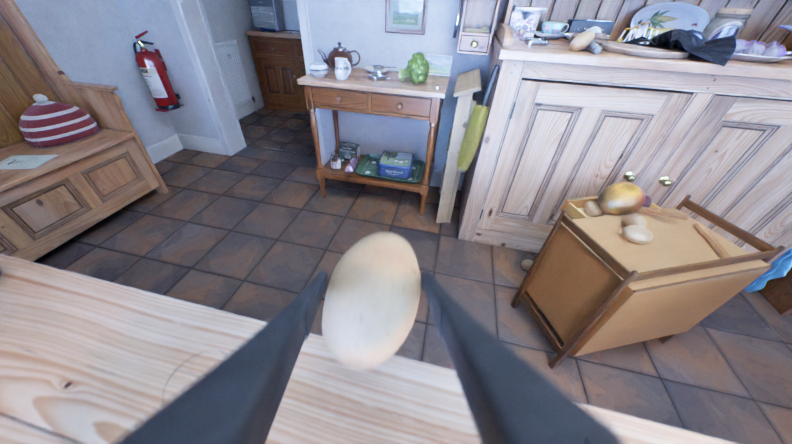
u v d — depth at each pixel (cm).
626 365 113.8
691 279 82.4
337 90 150.0
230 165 232.3
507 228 156.8
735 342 122.9
